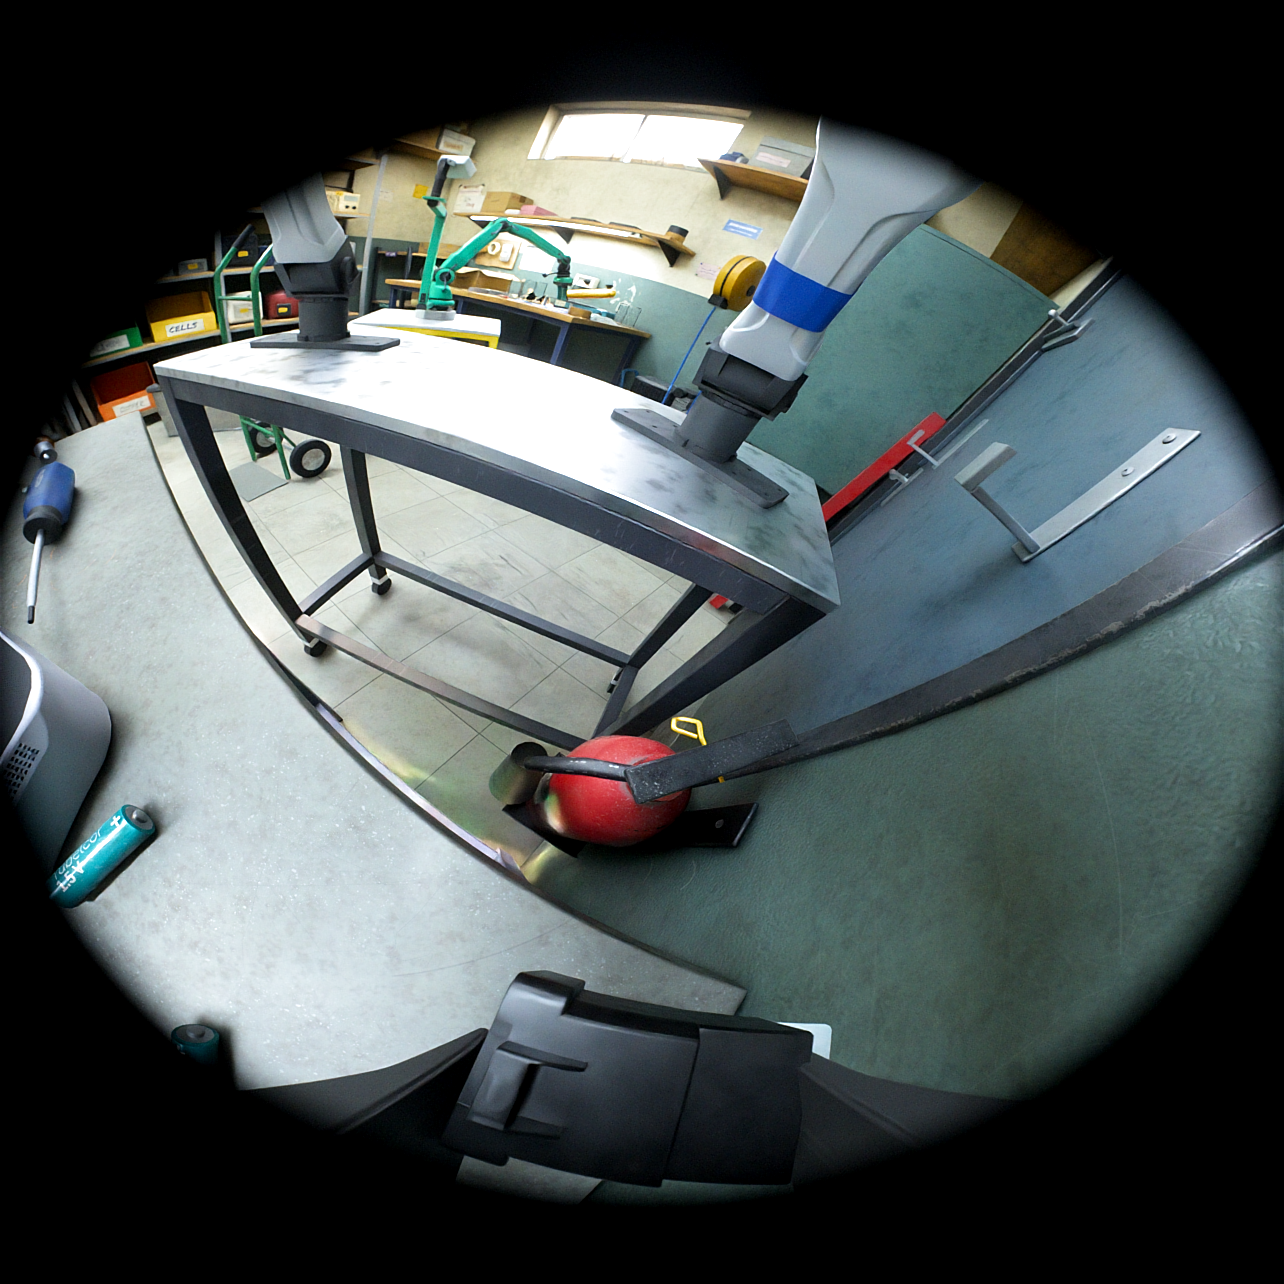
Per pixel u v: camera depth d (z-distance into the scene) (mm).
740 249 973
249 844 69
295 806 83
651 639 826
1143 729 58
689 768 182
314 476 1118
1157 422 100
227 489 335
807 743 239
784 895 141
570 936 94
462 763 827
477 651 1016
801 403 856
